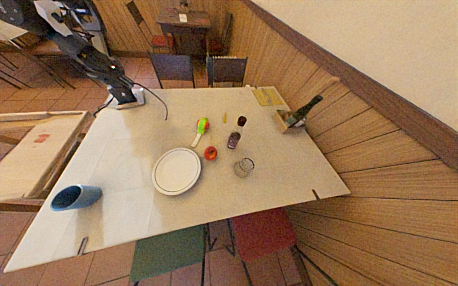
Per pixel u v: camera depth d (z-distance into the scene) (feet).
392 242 1.275
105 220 1.110
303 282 2.610
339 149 1.649
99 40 1.551
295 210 2.623
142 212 1.162
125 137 1.609
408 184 1.130
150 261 1.622
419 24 0.998
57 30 0.945
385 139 1.232
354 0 1.366
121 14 5.859
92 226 1.081
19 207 2.058
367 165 1.384
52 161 1.376
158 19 4.634
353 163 1.506
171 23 4.641
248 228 1.907
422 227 1.087
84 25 1.494
